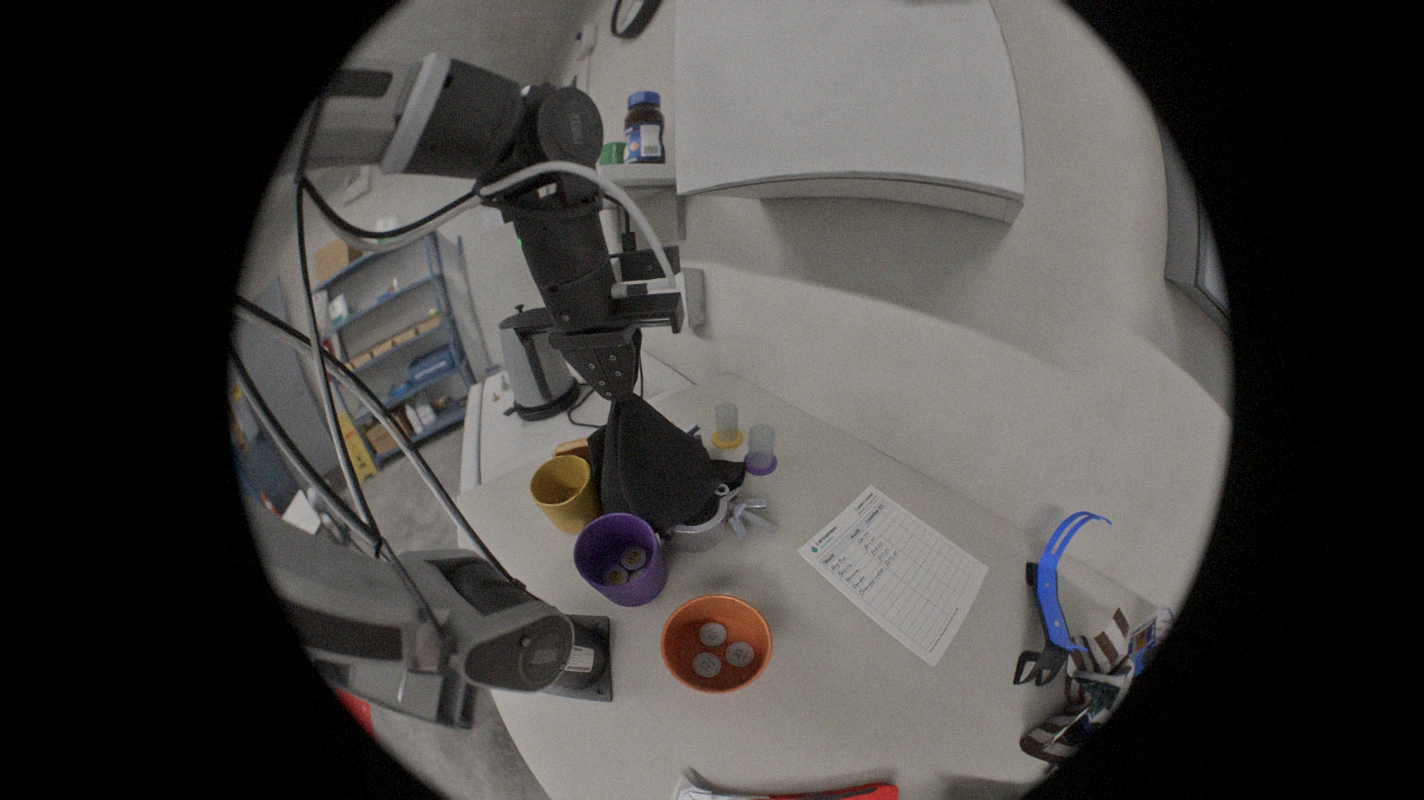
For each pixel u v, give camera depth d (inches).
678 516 10.37
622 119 23.15
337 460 29.83
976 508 10.94
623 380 9.53
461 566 4.20
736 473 14.20
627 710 4.91
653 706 5.20
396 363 53.70
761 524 11.07
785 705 5.30
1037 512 8.20
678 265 9.80
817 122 6.21
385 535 29.26
